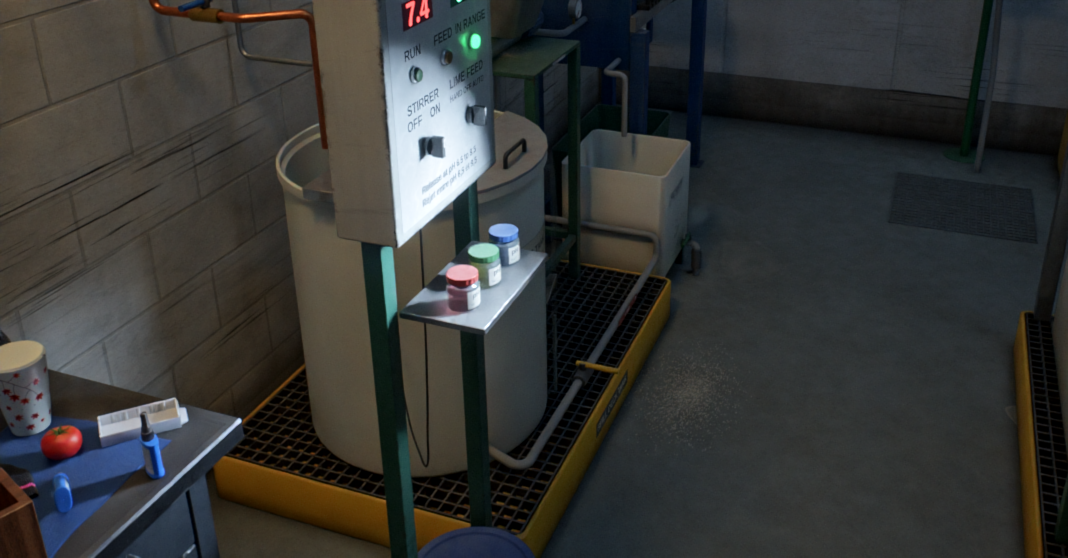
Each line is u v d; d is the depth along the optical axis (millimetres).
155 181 2531
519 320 2606
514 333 2602
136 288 2518
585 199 3672
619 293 3519
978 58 4842
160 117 2518
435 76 1718
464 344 2160
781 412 3132
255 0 2806
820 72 5324
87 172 2320
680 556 2581
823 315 3659
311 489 2635
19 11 2091
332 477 2670
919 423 3077
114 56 2350
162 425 1626
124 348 2507
